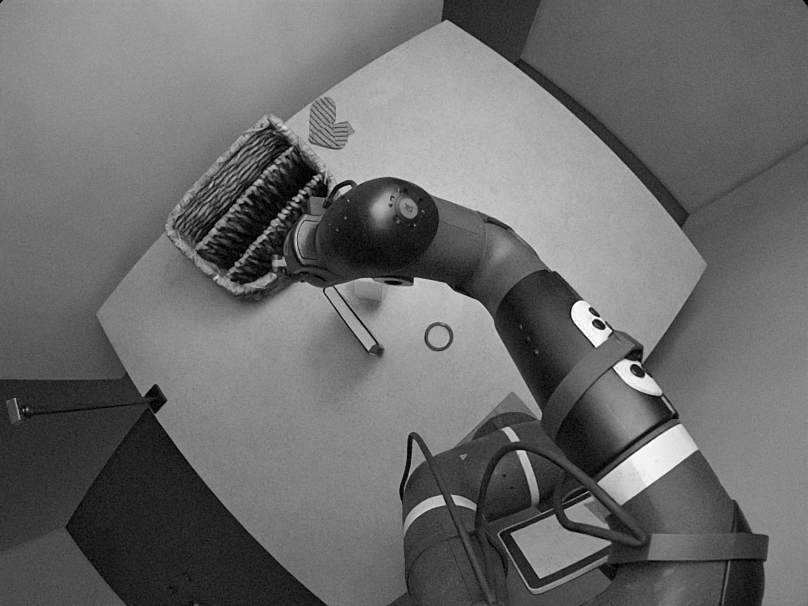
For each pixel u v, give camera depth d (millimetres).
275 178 782
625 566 181
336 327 908
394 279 384
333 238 345
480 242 366
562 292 311
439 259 353
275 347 901
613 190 959
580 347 267
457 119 984
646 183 1940
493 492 475
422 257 343
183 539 1663
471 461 506
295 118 986
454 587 244
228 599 1614
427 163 964
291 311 913
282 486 855
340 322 909
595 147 978
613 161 972
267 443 870
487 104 993
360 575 823
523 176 961
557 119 989
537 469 480
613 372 244
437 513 383
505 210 947
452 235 349
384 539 838
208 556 1653
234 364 895
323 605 1624
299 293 918
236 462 862
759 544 123
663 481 185
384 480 860
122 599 1568
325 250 369
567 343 275
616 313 912
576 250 934
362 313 912
